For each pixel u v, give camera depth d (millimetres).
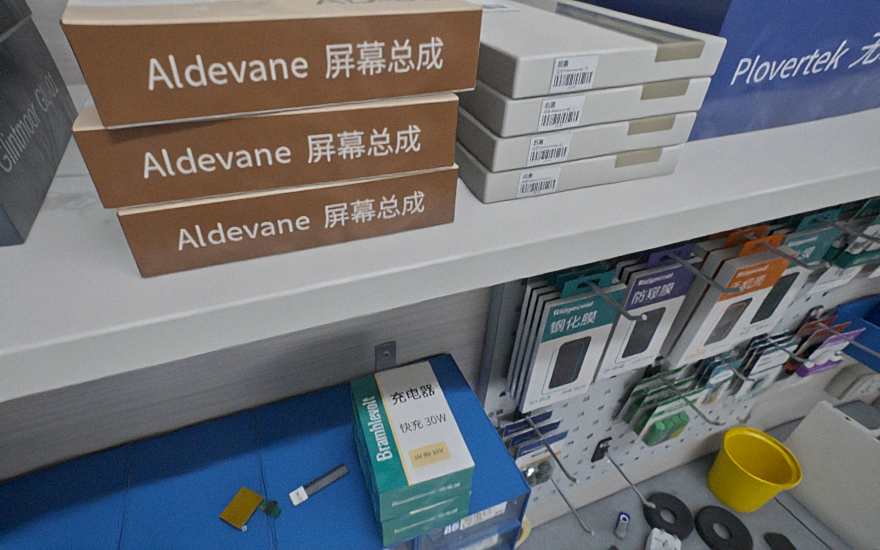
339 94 140
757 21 224
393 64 142
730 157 240
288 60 130
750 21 223
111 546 400
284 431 487
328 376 531
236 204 147
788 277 652
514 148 184
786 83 255
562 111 181
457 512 411
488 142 185
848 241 673
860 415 1281
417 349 561
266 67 129
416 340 551
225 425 491
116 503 426
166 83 121
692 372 817
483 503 434
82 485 439
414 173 164
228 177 142
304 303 153
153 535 406
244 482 444
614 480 1042
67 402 427
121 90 118
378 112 146
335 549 400
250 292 147
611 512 1045
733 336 652
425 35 141
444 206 176
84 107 134
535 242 176
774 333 850
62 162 213
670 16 241
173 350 145
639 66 183
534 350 519
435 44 144
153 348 142
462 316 557
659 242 204
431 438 389
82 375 138
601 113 189
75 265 155
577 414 750
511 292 528
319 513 423
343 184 156
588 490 1018
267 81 131
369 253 166
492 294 549
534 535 1001
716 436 1124
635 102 192
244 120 135
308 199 155
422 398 420
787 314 824
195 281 151
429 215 176
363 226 168
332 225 163
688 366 798
